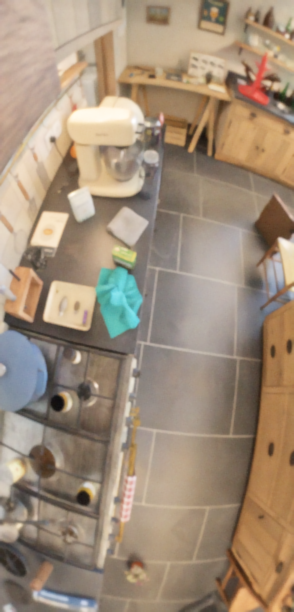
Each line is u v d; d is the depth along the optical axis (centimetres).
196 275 184.6
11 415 71.4
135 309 79.3
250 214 207.0
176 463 141.3
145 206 94.3
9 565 43.4
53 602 36.4
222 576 101.0
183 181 217.1
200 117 226.7
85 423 72.1
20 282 70.7
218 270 186.3
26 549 49.7
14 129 9.1
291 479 82.1
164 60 163.1
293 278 136.2
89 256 86.7
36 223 92.1
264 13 69.4
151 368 162.5
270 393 142.1
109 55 128.0
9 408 57.9
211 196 211.9
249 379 159.1
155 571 108.2
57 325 78.5
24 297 70.4
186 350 166.6
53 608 37.1
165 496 133.1
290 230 160.2
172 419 151.5
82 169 89.0
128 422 76.2
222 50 133.0
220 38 119.8
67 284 81.4
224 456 141.6
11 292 65.5
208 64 148.3
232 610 55.8
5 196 66.2
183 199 209.1
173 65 167.2
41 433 70.2
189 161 228.1
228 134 190.4
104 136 71.0
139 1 95.3
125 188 93.0
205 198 210.6
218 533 119.5
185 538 119.8
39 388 65.2
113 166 81.0
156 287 181.0
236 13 84.2
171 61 162.8
